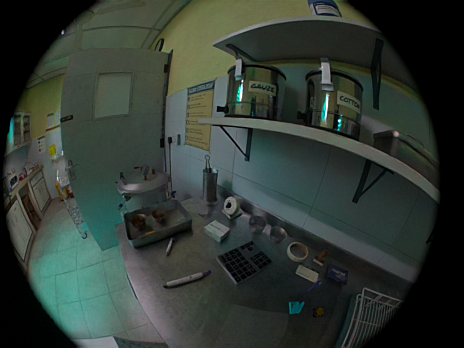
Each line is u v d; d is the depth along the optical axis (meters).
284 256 0.400
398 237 0.137
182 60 0.782
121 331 0.346
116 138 0.906
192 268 0.350
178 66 0.837
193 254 0.400
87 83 0.492
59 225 0.969
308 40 0.173
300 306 0.204
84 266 0.719
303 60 0.289
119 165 1.006
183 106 0.875
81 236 1.039
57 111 1.007
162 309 0.211
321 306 0.196
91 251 0.930
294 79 0.341
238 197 0.667
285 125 0.223
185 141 0.945
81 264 0.716
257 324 0.192
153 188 0.695
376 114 0.174
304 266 0.348
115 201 1.059
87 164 0.759
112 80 0.662
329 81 0.149
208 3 0.384
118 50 0.525
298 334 0.139
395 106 0.102
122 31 0.660
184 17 0.603
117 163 0.985
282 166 0.480
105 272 0.795
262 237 0.492
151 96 0.990
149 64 0.812
